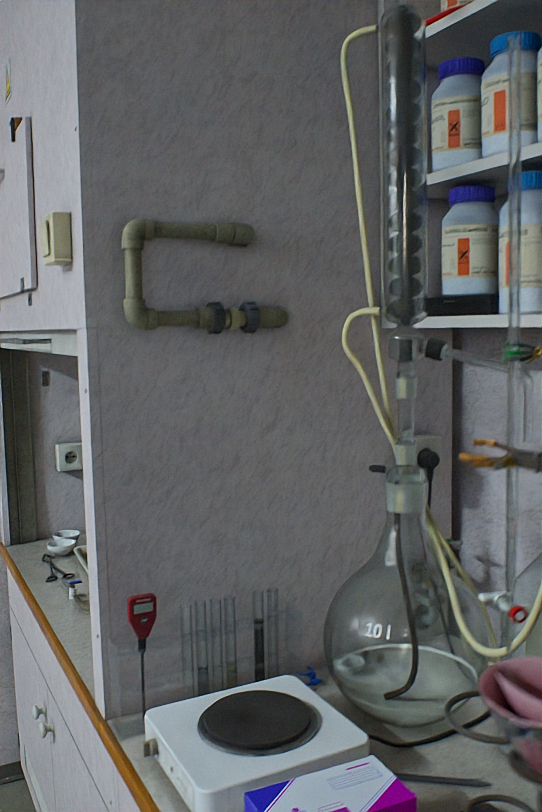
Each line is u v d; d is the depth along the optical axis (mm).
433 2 1383
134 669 1237
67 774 1625
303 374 1339
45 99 1329
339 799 875
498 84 1109
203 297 1241
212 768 976
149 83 1170
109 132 1148
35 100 1411
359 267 1375
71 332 1344
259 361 1298
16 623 2188
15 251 1624
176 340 1226
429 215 1416
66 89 1182
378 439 1425
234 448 1289
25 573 1978
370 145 1366
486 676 588
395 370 1431
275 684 1208
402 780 1042
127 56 1151
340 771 932
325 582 1396
